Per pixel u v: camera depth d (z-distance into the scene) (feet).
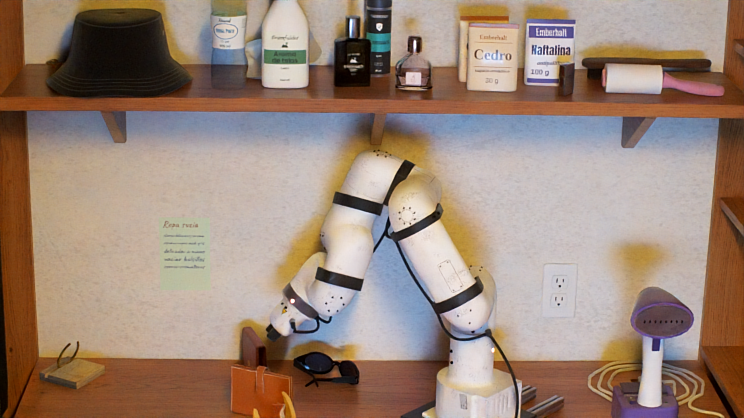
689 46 9.725
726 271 10.126
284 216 9.945
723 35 9.713
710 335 10.259
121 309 10.087
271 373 9.263
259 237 9.980
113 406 9.462
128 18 8.863
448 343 10.263
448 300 8.601
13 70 9.504
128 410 9.415
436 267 8.557
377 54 9.318
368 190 8.832
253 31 9.573
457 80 9.328
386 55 9.339
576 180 9.961
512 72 9.036
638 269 10.166
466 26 9.210
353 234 8.833
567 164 9.926
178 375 9.940
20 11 9.394
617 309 10.245
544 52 9.183
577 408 9.606
